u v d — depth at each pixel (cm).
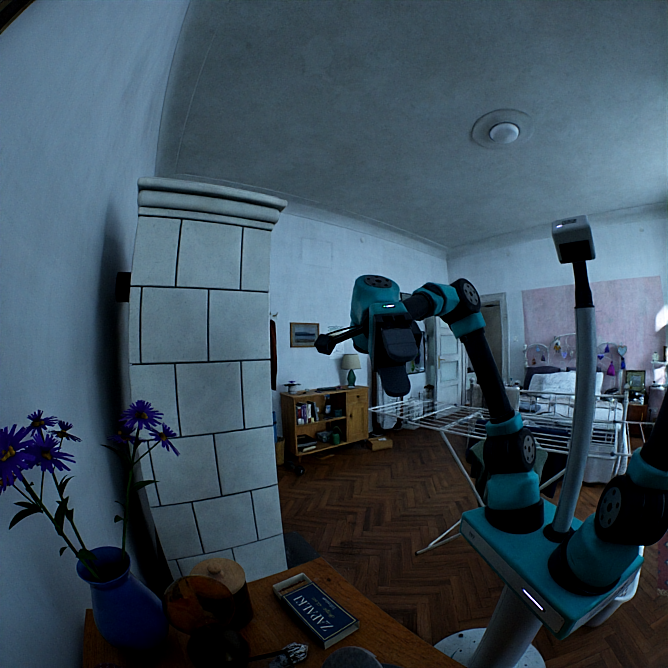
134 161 95.5
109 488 65.0
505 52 93.9
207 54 104.5
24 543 14.6
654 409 216.5
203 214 81.8
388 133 202.3
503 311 435.3
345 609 30.9
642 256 227.7
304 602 30.6
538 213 314.4
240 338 90.6
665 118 69.3
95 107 32.4
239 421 89.4
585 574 27.0
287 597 31.5
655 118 77.2
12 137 12.1
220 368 86.4
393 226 414.8
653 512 20.4
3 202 15.1
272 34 98.5
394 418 404.2
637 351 245.3
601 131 127.6
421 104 162.0
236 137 197.8
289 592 32.7
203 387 83.0
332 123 190.7
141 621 17.0
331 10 83.5
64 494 31.9
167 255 76.3
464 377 517.0
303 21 90.8
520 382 410.8
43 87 12.9
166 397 75.9
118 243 99.0
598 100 98.0
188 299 80.6
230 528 84.2
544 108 132.0
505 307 431.7
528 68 100.1
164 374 75.9
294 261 337.3
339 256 376.8
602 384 288.5
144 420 25.6
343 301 379.0
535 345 388.6
